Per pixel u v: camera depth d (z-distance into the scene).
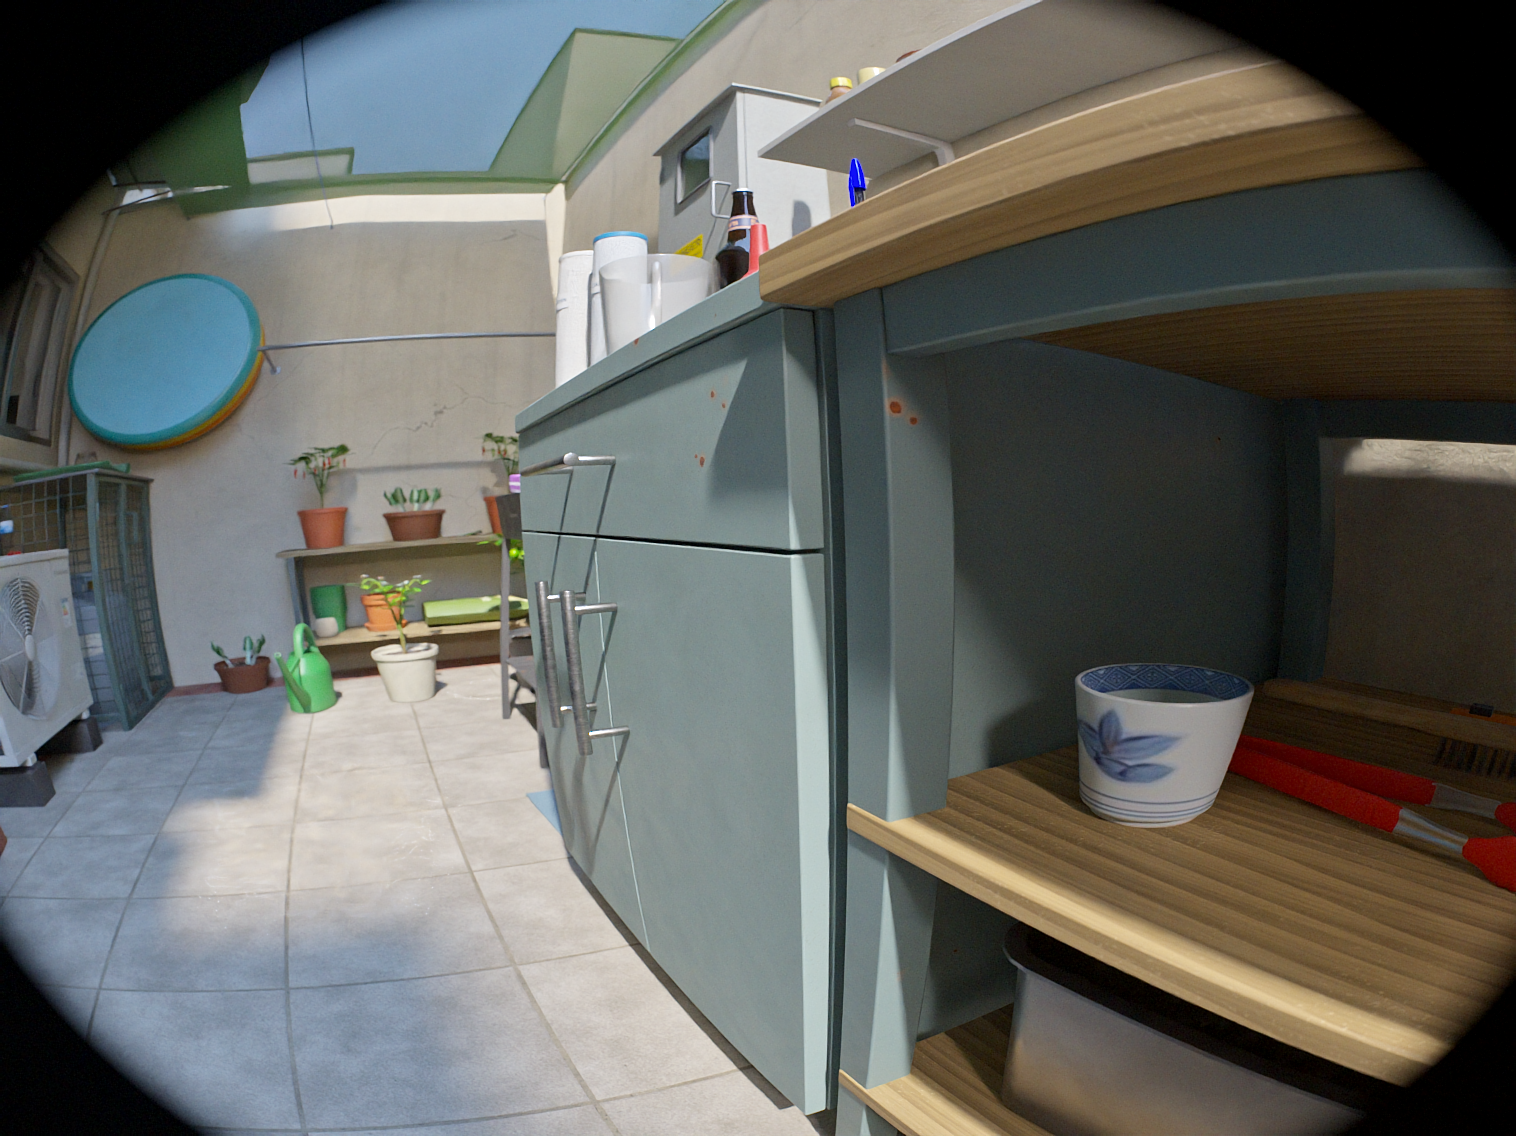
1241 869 0.267
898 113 0.753
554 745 0.947
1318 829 0.290
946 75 0.625
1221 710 0.294
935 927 0.469
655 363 0.495
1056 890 0.274
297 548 2.432
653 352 0.482
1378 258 0.122
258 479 2.312
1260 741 0.373
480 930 0.891
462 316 2.531
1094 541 0.467
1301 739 0.421
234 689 2.168
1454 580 0.460
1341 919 0.208
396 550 2.609
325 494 2.446
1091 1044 0.299
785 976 0.452
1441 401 0.407
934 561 0.340
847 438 0.343
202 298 1.856
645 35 1.246
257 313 1.994
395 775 1.497
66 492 1.840
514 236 2.532
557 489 0.753
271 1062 0.514
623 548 0.590
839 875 0.421
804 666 0.387
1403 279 0.122
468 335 2.201
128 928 0.709
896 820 0.358
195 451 2.166
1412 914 0.194
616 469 0.583
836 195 1.106
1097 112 0.148
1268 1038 0.262
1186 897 0.252
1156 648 0.519
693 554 0.474
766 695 0.416
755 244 0.520
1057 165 0.170
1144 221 0.184
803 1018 0.439
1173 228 0.176
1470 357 0.265
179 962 0.665
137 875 0.878
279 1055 0.532
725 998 0.565
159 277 1.885
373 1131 0.442
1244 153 0.124
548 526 0.804
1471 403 0.381
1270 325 0.304
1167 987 0.208
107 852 0.931
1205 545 0.531
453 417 2.610
